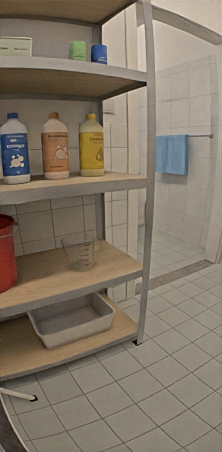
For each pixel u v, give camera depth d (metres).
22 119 0.843
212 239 1.917
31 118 0.860
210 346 1.037
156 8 0.892
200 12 1.016
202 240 2.235
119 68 0.579
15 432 0.430
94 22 0.768
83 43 0.600
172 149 2.202
